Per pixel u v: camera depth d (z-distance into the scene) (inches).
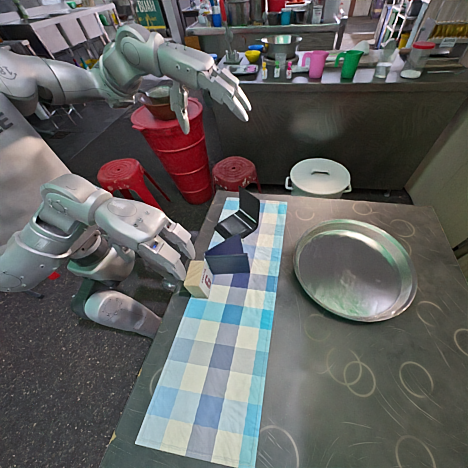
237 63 52.84
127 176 49.70
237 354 15.90
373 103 45.43
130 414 14.05
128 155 88.95
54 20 103.91
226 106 49.53
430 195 56.20
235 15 82.36
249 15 91.27
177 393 14.61
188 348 16.28
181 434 13.33
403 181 60.94
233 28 82.97
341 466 12.24
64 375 41.37
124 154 89.55
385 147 53.20
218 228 23.26
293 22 83.93
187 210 67.71
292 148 56.45
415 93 43.06
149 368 15.61
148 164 84.32
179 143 49.06
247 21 85.14
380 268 19.63
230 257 17.21
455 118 50.04
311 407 13.90
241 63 52.70
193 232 62.07
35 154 13.12
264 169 63.23
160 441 13.17
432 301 17.75
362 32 208.77
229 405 14.09
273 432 13.24
